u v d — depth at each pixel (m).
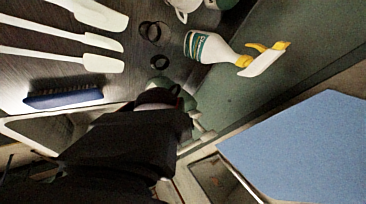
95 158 0.058
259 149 0.201
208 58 0.291
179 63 0.405
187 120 0.101
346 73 0.192
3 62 0.191
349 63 0.187
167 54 0.346
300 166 0.160
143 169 0.062
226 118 0.406
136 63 0.319
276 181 0.189
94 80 0.299
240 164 0.239
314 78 0.220
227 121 0.405
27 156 1.505
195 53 0.315
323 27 0.201
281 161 0.177
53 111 0.316
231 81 0.363
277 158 0.181
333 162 0.134
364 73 0.179
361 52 0.177
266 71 0.282
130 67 0.320
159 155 0.062
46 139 0.440
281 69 0.258
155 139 0.073
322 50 0.207
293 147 0.162
